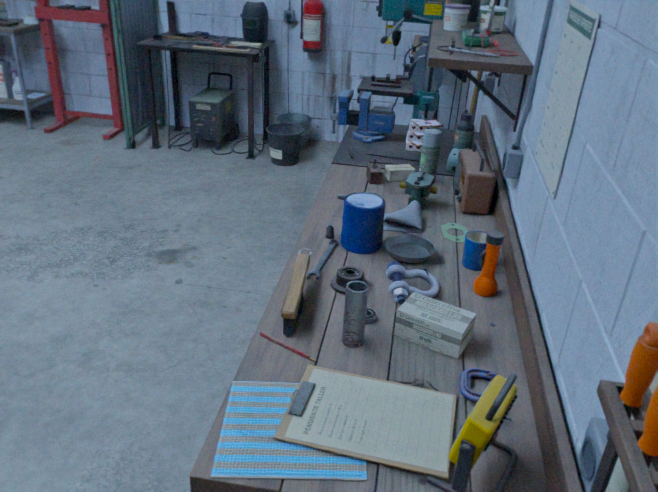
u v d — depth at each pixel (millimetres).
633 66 993
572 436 1073
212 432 1138
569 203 1277
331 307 1529
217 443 1115
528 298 1443
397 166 2318
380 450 1102
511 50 2069
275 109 5441
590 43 1243
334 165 2421
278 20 5091
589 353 1034
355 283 1358
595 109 1171
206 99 4974
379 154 2528
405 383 1286
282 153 4820
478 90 2851
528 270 1592
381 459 1084
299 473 1062
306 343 1391
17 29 5006
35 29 5270
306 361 1334
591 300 1064
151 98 4911
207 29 5217
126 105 4865
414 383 1288
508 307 1569
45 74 5646
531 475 1088
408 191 2072
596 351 1000
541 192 1552
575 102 1302
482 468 1096
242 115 5517
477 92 2860
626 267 912
